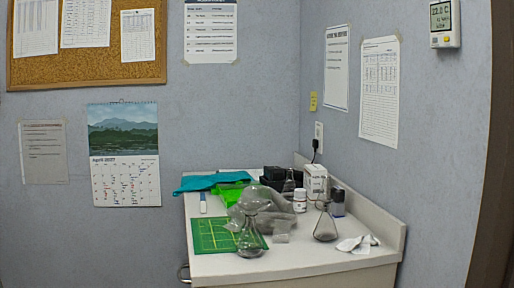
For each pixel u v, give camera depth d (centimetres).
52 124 150.5
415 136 86.2
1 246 152.1
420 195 84.4
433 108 78.8
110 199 160.7
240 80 165.5
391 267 89.7
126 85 155.5
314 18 148.7
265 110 169.8
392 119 96.1
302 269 83.9
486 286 60.7
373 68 104.7
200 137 165.6
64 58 146.8
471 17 64.1
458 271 69.5
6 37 138.4
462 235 69.1
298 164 167.9
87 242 161.6
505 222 59.0
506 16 53.8
